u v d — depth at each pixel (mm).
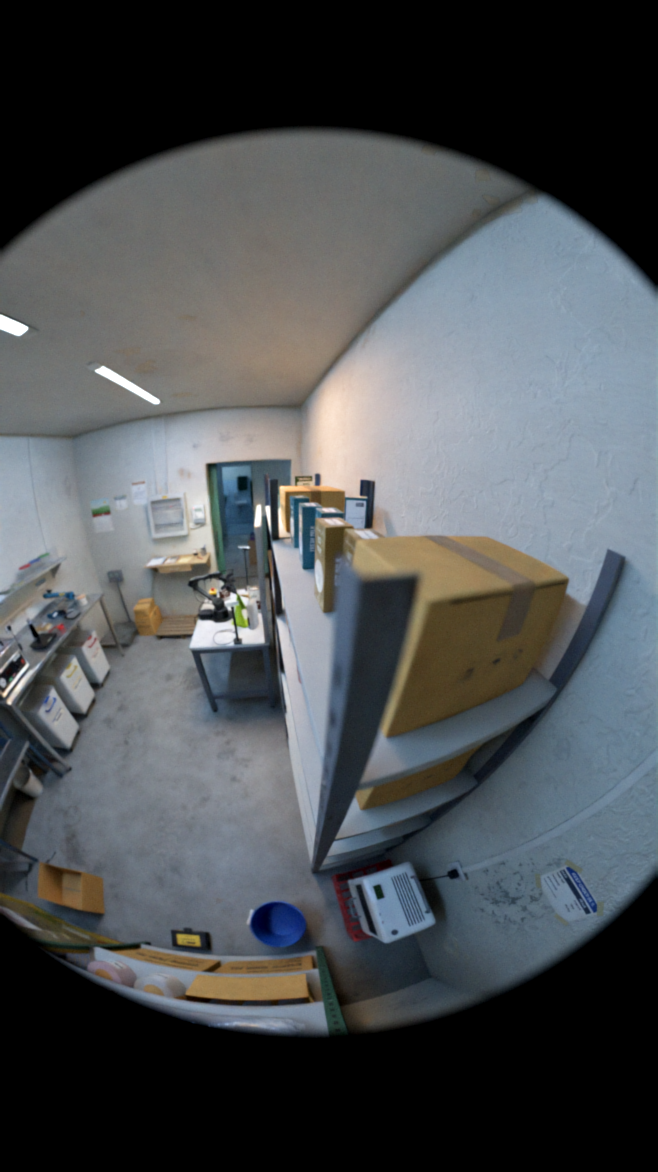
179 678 2385
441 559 290
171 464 2556
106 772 1304
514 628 248
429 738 282
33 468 1519
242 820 1216
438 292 394
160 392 1585
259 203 173
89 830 839
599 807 149
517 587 224
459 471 560
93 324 487
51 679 1432
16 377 509
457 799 536
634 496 170
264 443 2689
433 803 450
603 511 229
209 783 1437
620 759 156
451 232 205
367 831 410
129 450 2354
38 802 815
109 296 376
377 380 871
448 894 423
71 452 2103
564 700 300
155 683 2277
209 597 2053
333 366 1355
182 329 769
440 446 612
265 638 1799
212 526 3066
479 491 507
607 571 230
